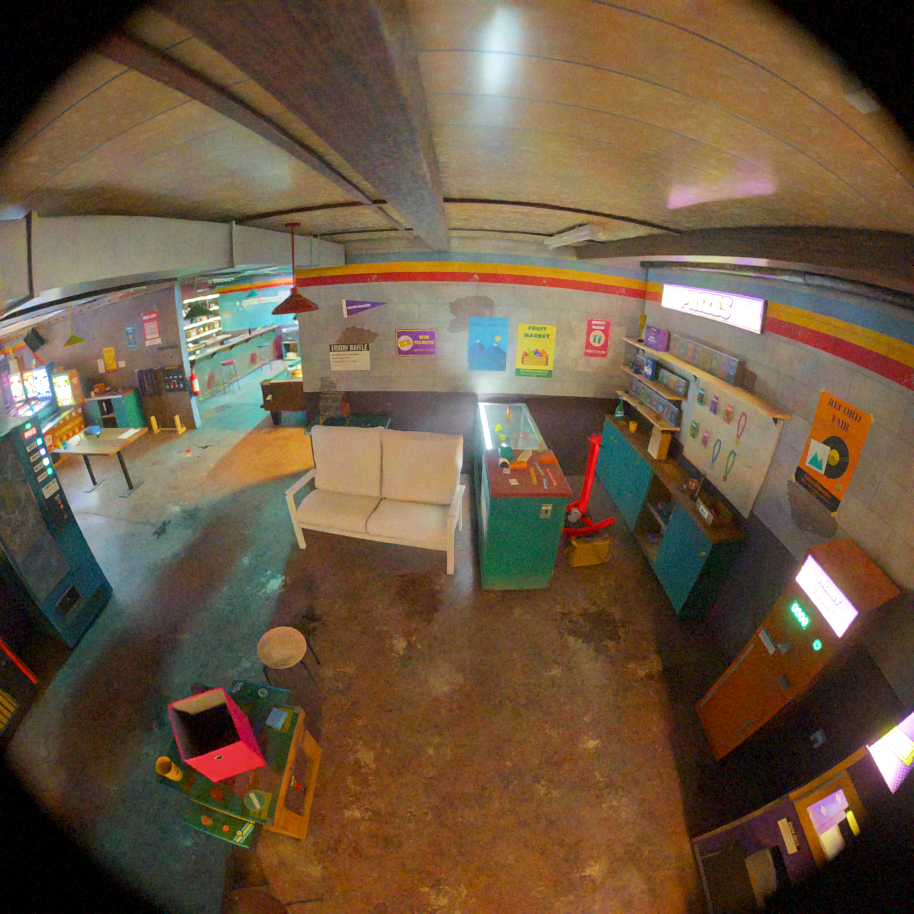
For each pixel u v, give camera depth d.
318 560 3.221
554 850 1.159
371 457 3.336
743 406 2.262
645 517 3.430
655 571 2.998
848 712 0.915
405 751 1.742
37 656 1.480
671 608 2.709
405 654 2.403
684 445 3.133
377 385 4.213
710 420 2.693
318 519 3.133
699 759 1.498
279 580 2.943
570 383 4.213
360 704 2.011
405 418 4.394
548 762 1.671
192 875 0.718
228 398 7.394
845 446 1.334
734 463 2.375
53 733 1.034
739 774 1.308
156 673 1.861
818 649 1.002
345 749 1.711
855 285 1.055
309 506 3.196
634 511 3.524
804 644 1.100
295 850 1.069
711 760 1.466
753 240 1.130
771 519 1.951
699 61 0.270
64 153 0.304
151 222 0.942
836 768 0.492
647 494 3.310
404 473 3.313
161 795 1.087
